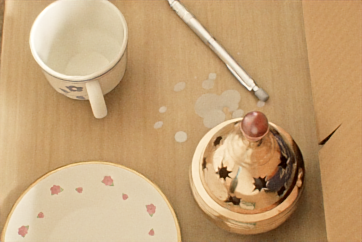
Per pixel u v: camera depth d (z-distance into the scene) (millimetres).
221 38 760
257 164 602
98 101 668
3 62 756
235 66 737
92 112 732
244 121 569
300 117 724
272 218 637
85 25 736
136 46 758
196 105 732
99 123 727
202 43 758
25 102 738
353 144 559
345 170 568
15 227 676
